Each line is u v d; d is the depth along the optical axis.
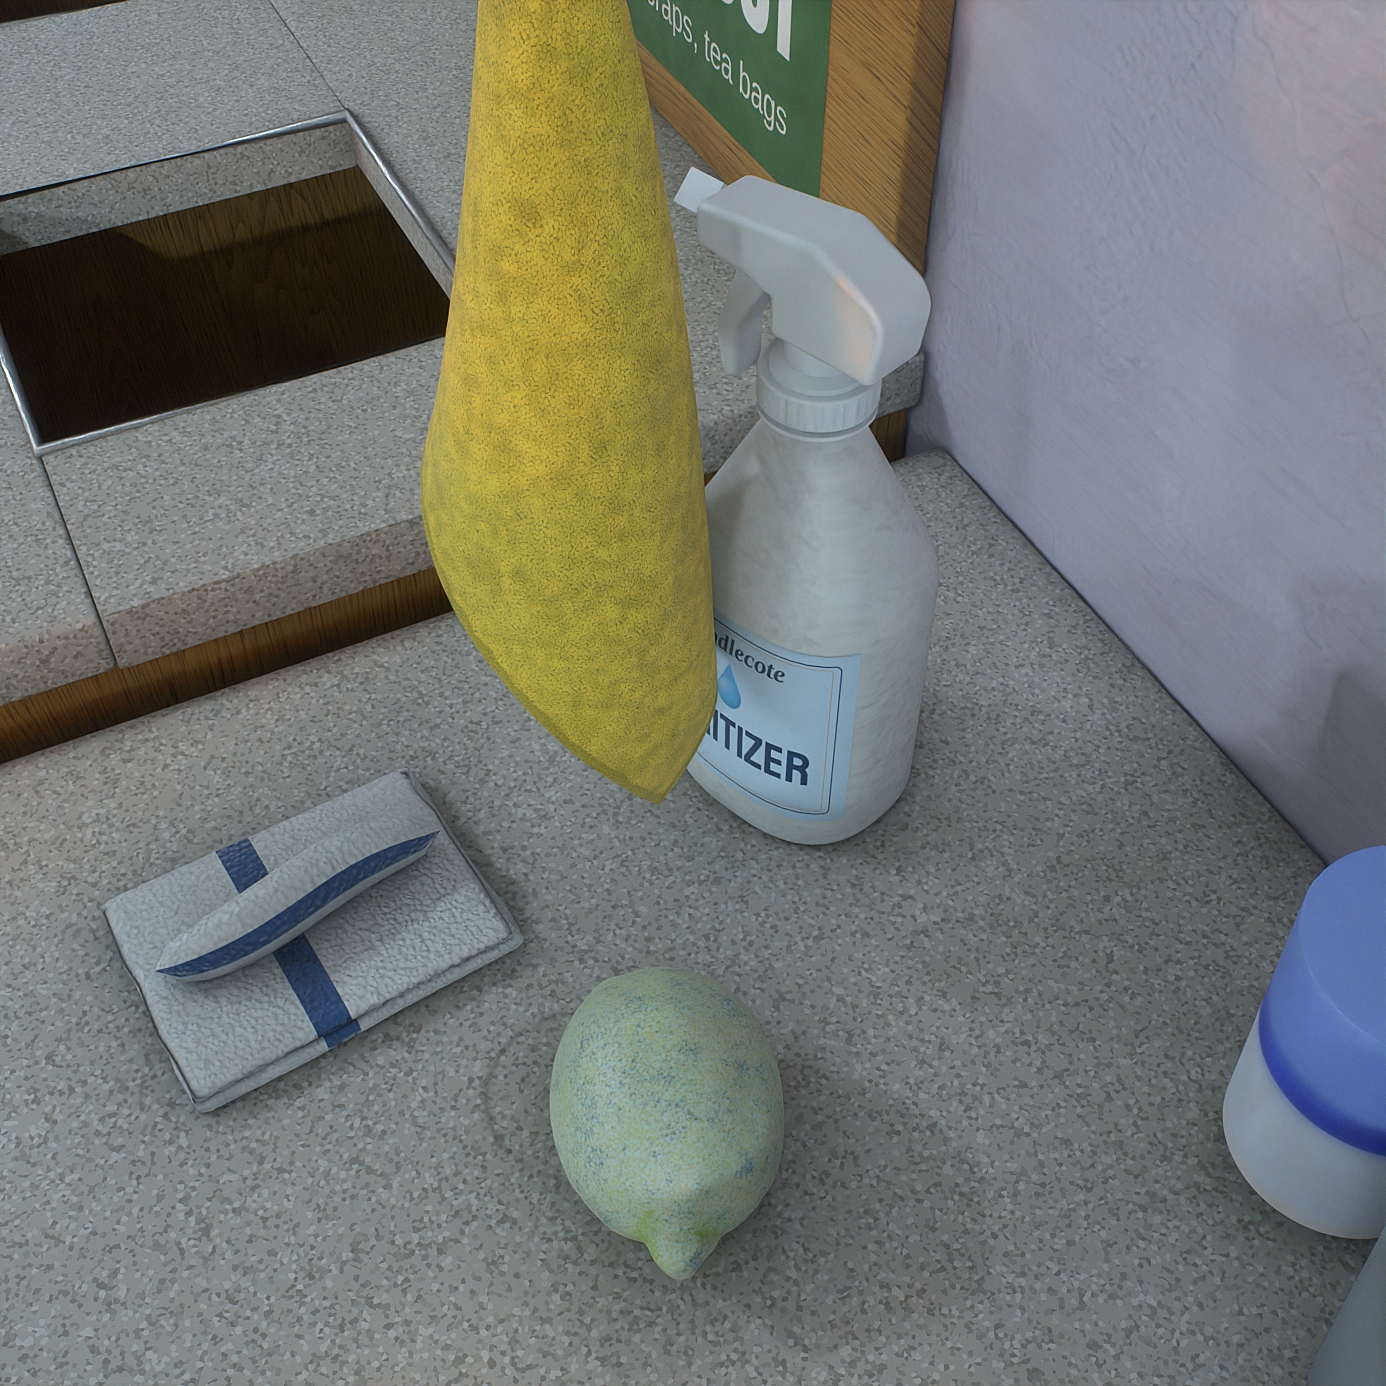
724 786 0.661
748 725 0.622
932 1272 0.548
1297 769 0.659
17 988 0.620
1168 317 0.637
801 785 0.631
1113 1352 0.531
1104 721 0.706
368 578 0.744
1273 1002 0.510
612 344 0.458
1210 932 0.636
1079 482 0.731
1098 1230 0.558
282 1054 0.590
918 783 0.684
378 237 1.121
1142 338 0.656
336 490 0.743
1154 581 0.705
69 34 1.019
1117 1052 0.602
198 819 0.672
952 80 0.715
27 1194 0.566
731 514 0.577
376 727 0.704
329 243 1.108
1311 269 0.560
